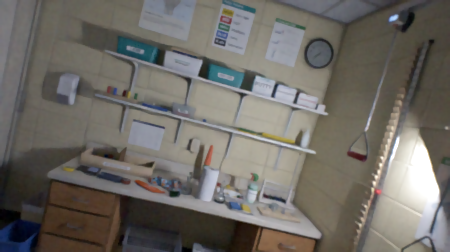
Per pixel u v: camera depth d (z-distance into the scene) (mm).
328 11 2384
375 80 1931
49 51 2338
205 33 2438
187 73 2234
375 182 1657
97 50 2373
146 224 2581
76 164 2102
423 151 1400
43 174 2446
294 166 2652
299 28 2506
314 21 2514
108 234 1959
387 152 1630
